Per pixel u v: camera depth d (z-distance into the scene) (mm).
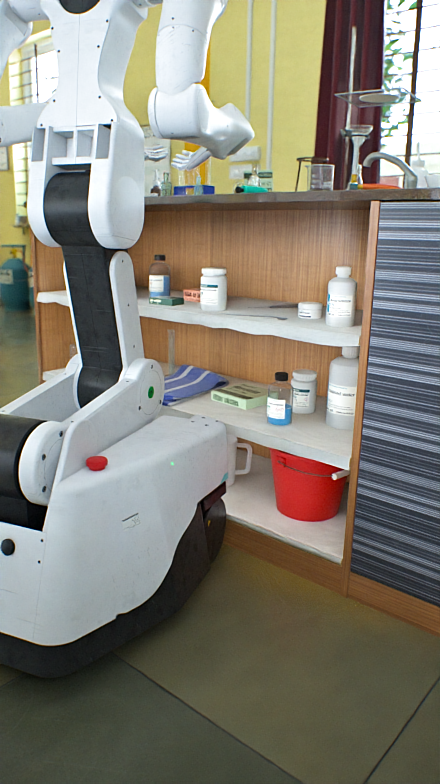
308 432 1471
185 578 1262
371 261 1187
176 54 1022
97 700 1062
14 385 3200
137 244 2210
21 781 896
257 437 1468
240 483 1782
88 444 1137
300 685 1108
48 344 2041
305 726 1013
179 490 1252
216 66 4300
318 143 3774
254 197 1326
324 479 1501
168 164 4751
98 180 1161
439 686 1108
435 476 1183
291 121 3990
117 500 1116
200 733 995
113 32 1154
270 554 1514
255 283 1892
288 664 1163
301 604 1355
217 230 1952
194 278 2057
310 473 1473
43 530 1048
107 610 1093
